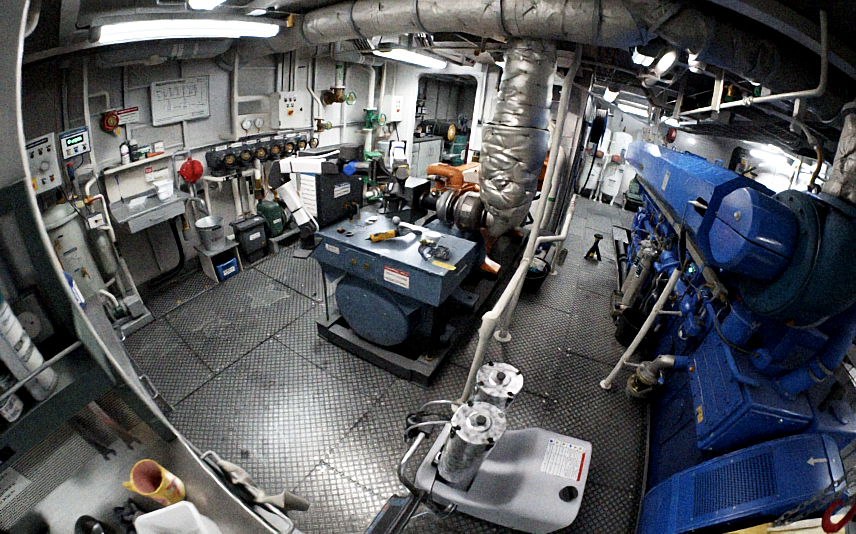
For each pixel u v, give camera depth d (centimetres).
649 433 133.8
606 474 116.4
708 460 70.5
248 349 174.6
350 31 147.8
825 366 44.0
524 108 152.7
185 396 130.6
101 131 134.8
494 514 89.2
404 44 287.8
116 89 129.5
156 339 161.0
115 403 35.3
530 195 181.8
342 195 156.1
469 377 140.9
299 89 301.7
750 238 58.1
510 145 161.9
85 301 72.4
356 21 138.8
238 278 241.7
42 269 20.5
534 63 139.1
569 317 238.6
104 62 98.6
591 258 341.6
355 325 174.0
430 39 223.2
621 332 208.3
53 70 69.9
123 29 64.3
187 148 198.8
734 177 83.3
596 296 269.5
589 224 449.8
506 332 208.4
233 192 257.3
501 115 161.4
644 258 208.9
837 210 33.3
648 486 105.4
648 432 135.3
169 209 172.1
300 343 187.8
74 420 24.4
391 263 134.9
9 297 15.8
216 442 112.4
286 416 137.8
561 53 196.1
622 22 87.1
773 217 53.6
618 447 130.8
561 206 363.9
